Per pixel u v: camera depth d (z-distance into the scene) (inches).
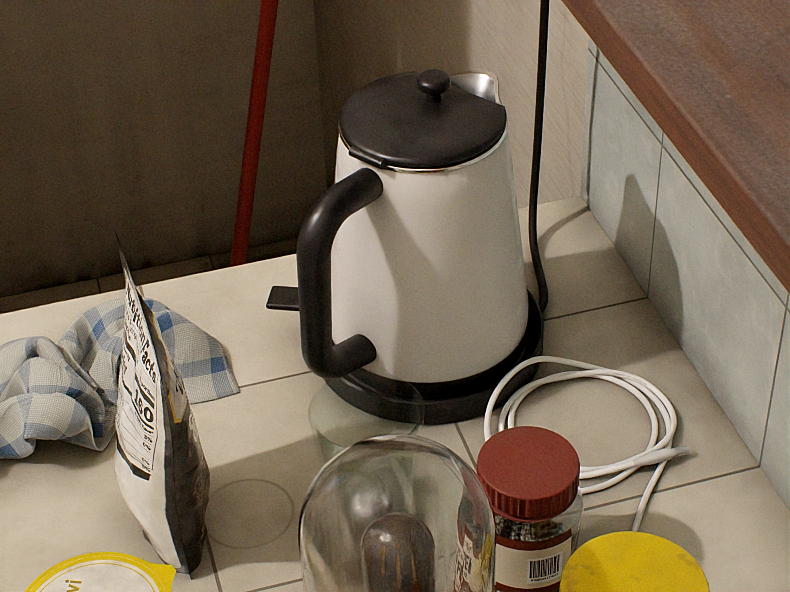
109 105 101.98
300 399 48.95
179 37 100.37
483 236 45.10
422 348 46.62
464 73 47.09
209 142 105.94
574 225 55.43
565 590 37.53
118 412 42.50
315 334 44.44
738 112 25.03
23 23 96.68
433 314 45.94
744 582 42.74
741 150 24.21
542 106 52.65
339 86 98.83
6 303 108.35
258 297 52.91
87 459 47.22
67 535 44.88
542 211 56.13
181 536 42.90
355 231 45.44
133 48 99.91
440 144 43.50
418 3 75.16
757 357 44.62
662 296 50.88
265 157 108.01
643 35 26.99
